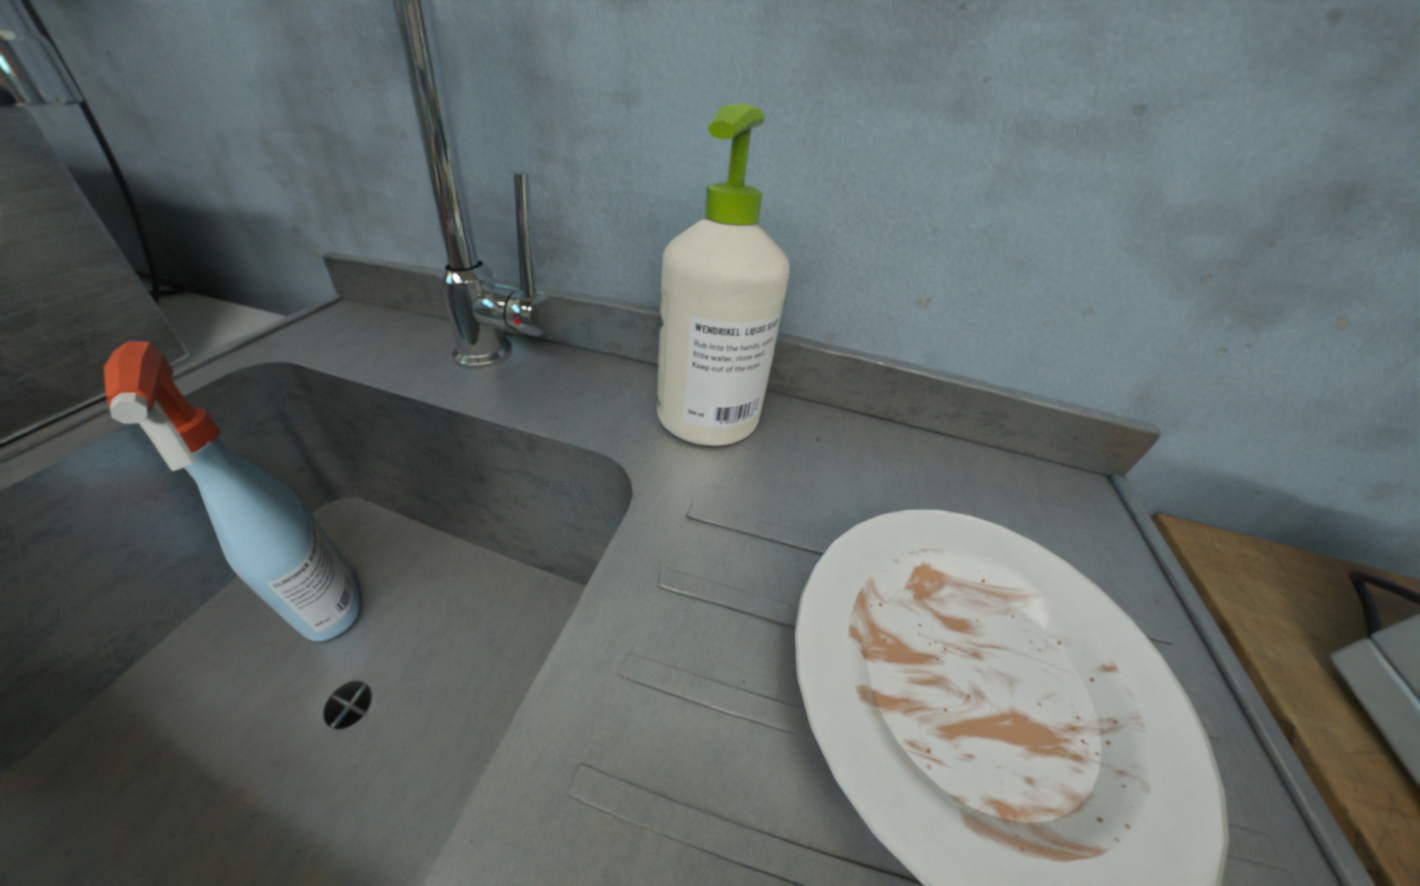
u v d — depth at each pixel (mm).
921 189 266
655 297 371
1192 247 235
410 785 280
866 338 338
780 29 237
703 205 314
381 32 296
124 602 298
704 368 274
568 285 388
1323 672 233
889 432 346
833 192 284
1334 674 232
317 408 391
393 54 304
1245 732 180
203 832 242
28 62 109
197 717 291
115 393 191
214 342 432
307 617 322
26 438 255
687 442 318
